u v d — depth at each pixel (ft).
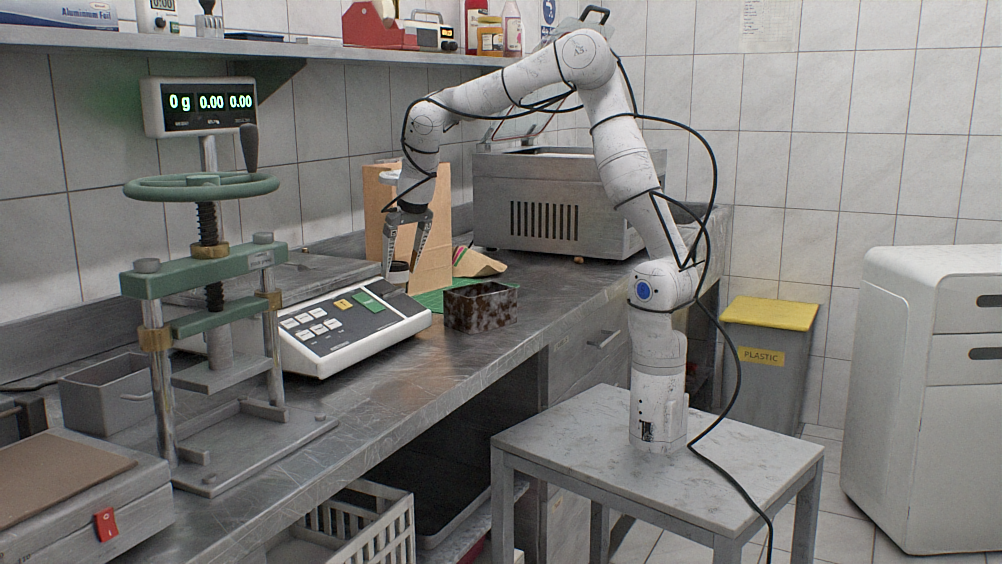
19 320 4.316
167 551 2.718
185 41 4.228
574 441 4.567
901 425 7.565
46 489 2.524
